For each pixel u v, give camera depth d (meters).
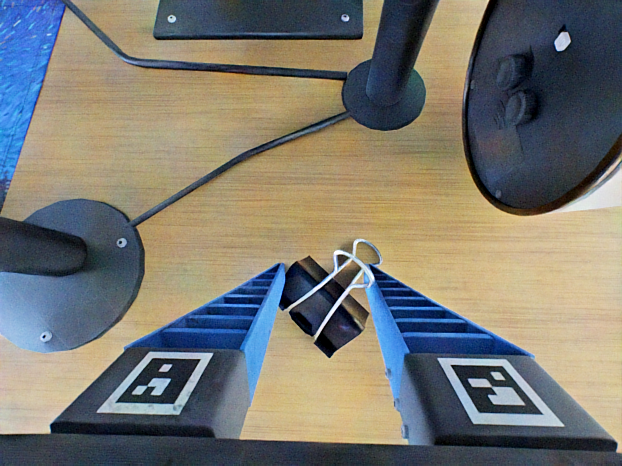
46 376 0.160
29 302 0.165
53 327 0.161
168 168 0.189
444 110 0.194
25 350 0.164
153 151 0.193
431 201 0.178
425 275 0.167
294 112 0.197
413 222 0.175
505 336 0.158
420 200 0.179
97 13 0.224
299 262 0.147
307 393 0.154
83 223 0.175
